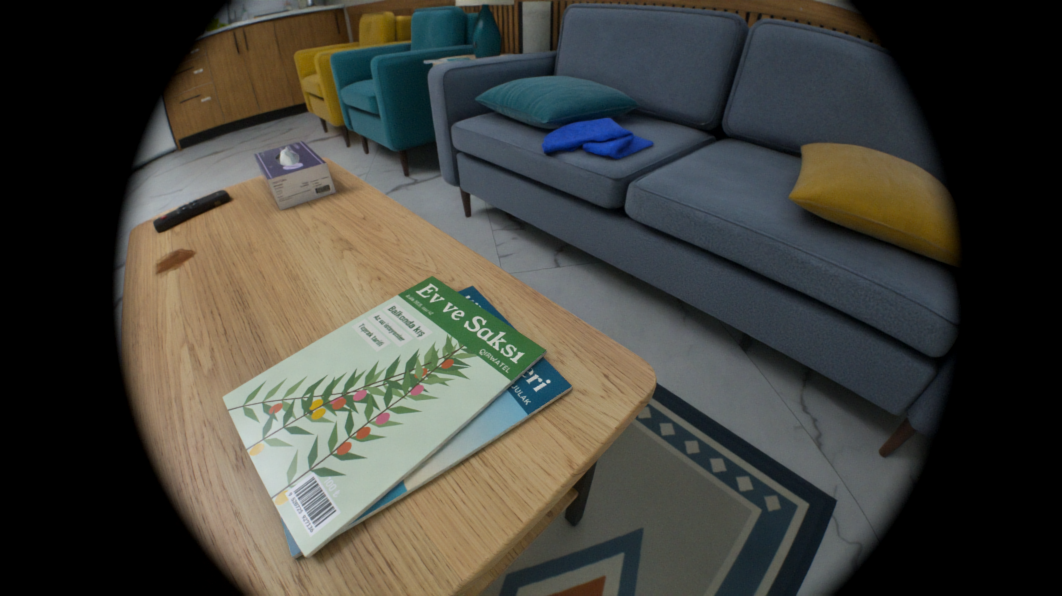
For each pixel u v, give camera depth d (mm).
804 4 985
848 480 698
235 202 724
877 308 573
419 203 1694
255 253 567
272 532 257
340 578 237
